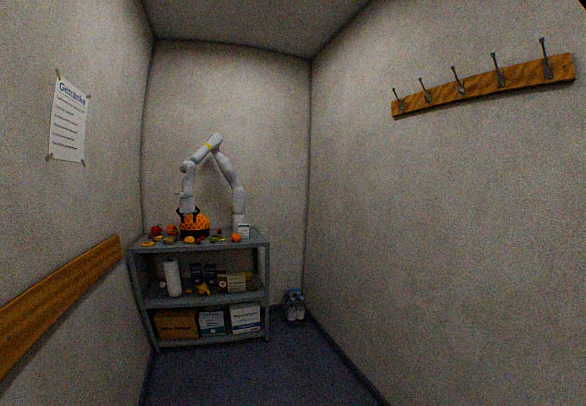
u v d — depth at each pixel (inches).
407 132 28.55
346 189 47.38
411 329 28.61
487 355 15.17
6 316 6.98
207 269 52.40
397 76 27.53
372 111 35.63
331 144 51.86
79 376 14.35
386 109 31.99
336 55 43.19
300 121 60.98
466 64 15.58
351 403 33.18
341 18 34.19
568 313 7.33
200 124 50.79
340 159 48.66
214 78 48.46
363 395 34.91
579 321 6.07
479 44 12.76
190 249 42.27
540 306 10.38
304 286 72.88
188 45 42.54
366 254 41.42
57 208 16.22
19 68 6.48
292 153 62.57
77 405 11.77
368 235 40.73
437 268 24.98
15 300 8.36
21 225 10.43
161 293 46.98
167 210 52.88
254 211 62.43
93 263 23.53
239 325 52.70
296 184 65.40
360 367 40.73
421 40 20.49
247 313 52.83
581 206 6.92
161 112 45.77
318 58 52.01
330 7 30.85
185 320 46.79
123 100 30.96
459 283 21.19
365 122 38.22
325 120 53.37
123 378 24.69
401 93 27.79
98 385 17.30
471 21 12.14
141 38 30.12
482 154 17.19
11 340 6.78
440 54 18.55
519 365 10.88
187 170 40.03
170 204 52.86
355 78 38.39
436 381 21.52
